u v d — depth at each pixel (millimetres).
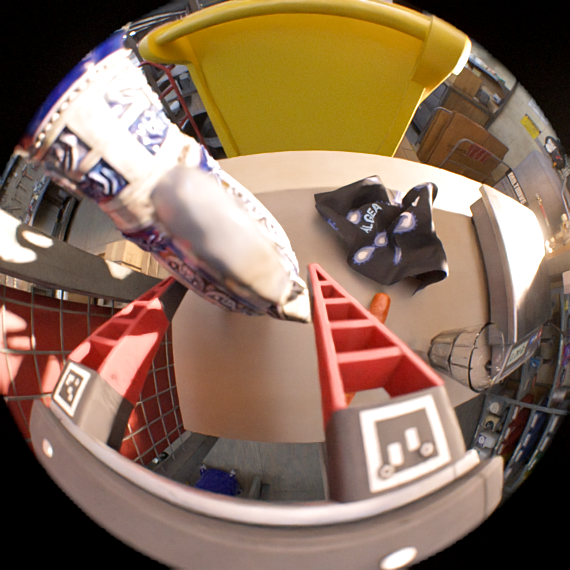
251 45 232
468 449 834
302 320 106
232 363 260
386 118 372
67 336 131
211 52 252
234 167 317
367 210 260
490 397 869
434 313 256
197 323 271
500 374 188
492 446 538
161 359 355
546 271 159
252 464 1001
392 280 240
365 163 307
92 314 169
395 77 224
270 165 313
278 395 249
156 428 270
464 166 971
